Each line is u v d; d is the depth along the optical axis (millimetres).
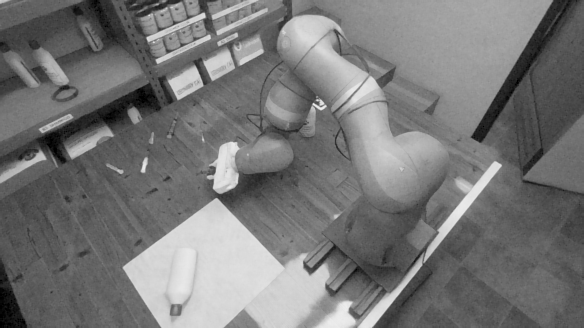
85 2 1546
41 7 1081
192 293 1022
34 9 1071
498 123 2492
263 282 1036
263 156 1034
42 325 976
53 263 1099
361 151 748
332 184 1263
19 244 1147
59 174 1340
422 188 712
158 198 1250
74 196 1269
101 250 1123
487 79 1889
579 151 1832
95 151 1414
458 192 1221
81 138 1655
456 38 1890
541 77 2260
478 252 1862
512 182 2151
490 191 2114
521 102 2561
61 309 1004
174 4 1410
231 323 964
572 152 1852
